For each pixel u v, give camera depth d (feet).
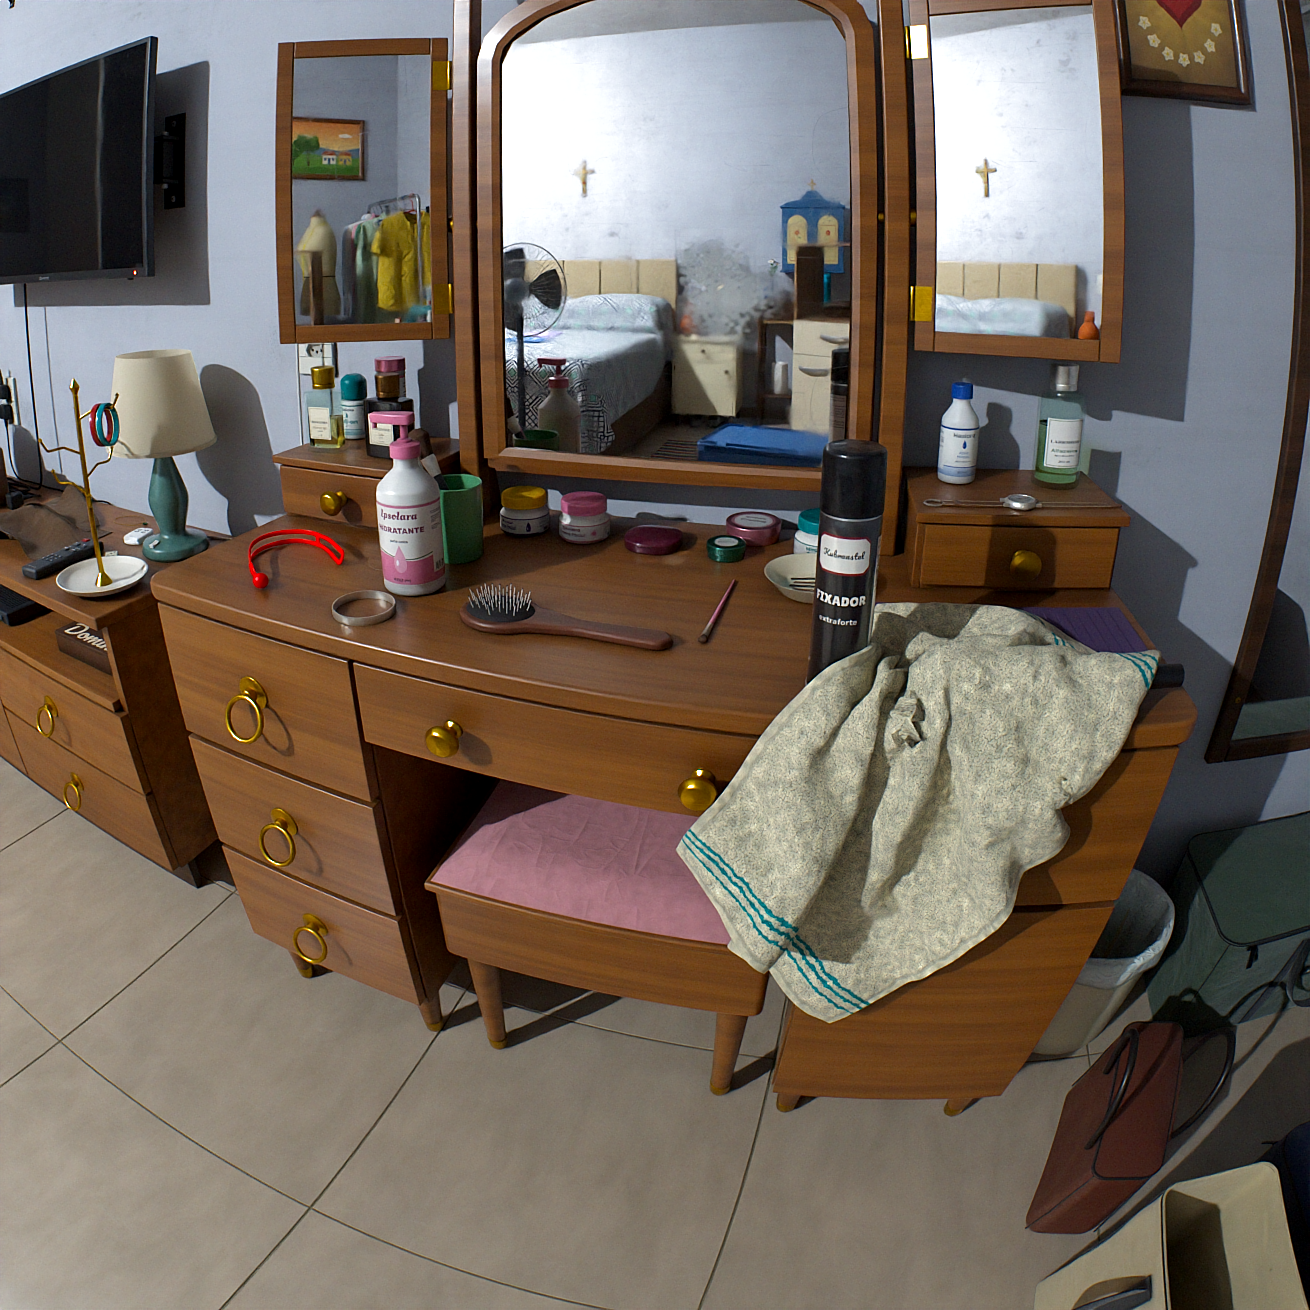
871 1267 1.127
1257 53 2.360
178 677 2.548
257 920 2.698
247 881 2.653
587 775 2.015
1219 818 2.657
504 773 2.104
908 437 3.042
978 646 1.761
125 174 3.802
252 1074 2.162
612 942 2.201
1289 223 2.406
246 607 2.365
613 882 2.287
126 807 3.227
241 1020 2.497
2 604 3.717
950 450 2.718
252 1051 2.311
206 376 4.197
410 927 2.445
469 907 2.356
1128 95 2.589
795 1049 1.930
